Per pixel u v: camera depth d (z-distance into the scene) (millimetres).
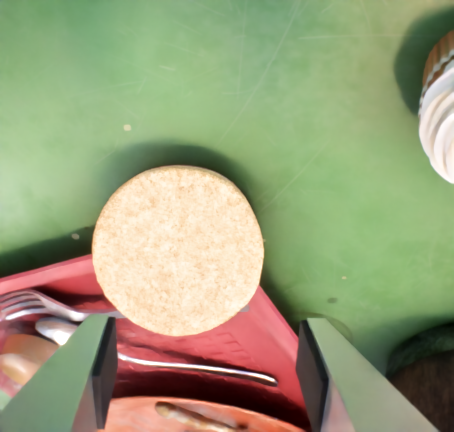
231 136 266
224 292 270
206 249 266
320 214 293
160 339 396
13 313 391
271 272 333
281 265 327
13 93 265
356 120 248
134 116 266
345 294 338
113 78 252
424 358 333
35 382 121
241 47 231
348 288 333
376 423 110
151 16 226
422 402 306
